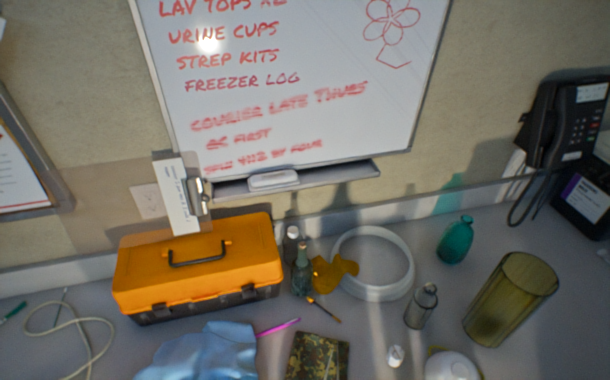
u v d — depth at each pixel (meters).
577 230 1.087
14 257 0.853
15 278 0.873
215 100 0.685
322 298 0.910
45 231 0.821
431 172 1.018
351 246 1.040
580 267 0.982
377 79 0.742
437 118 0.880
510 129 0.974
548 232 1.081
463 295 0.916
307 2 0.603
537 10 0.740
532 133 0.911
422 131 0.898
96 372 0.773
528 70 0.845
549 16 0.757
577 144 0.933
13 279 0.873
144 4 0.547
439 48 0.723
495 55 0.792
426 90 0.789
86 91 0.629
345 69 0.708
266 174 0.818
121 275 0.758
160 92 0.644
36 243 0.839
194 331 0.843
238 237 0.843
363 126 0.820
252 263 0.785
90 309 0.887
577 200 1.067
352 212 1.022
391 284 0.941
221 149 0.767
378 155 0.892
